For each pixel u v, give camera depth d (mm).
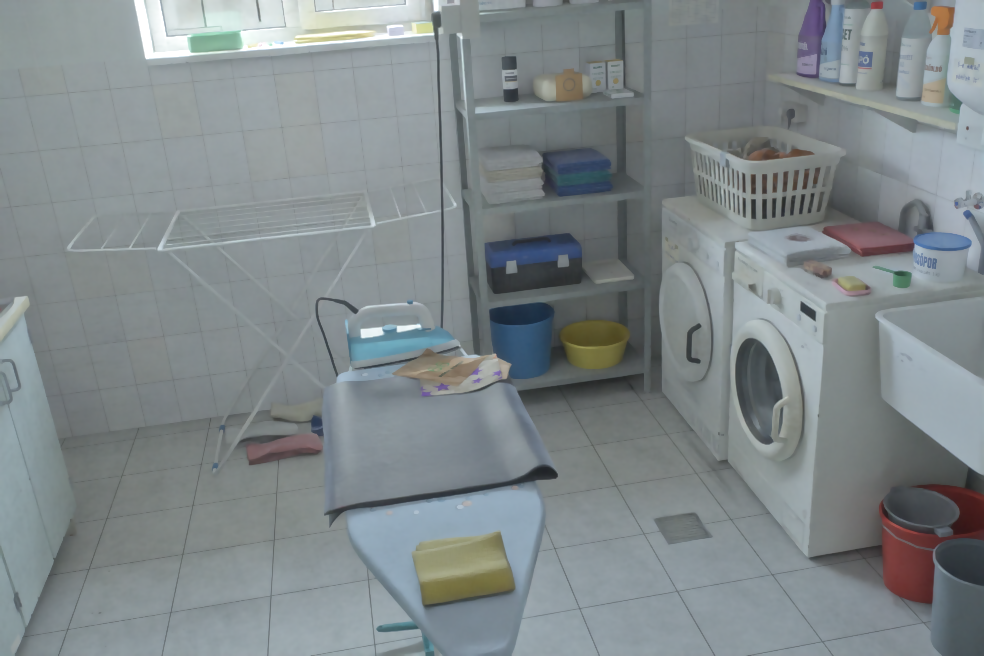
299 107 3609
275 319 3907
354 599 2832
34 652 2706
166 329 3839
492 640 1356
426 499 1712
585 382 4097
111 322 3787
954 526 2768
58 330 3760
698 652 2531
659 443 3571
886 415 2702
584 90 3514
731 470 3361
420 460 1835
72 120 3480
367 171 3747
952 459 2807
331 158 3703
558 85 3482
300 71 3560
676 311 3487
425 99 3683
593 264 4009
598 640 2599
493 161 3527
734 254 3098
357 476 1782
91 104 3471
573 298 4117
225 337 3897
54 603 2909
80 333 3781
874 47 2888
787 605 2681
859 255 2869
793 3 3595
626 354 4054
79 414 3907
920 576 2612
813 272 2728
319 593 2869
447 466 1807
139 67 3454
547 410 3879
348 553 3050
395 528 1633
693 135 3494
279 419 3928
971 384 2153
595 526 3099
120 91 3472
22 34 3344
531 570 1511
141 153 3567
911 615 2609
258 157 3650
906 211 3015
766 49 3857
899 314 2534
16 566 2633
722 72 3859
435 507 1686
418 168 3780
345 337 3992
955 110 2530
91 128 3502
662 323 3672
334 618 2757
